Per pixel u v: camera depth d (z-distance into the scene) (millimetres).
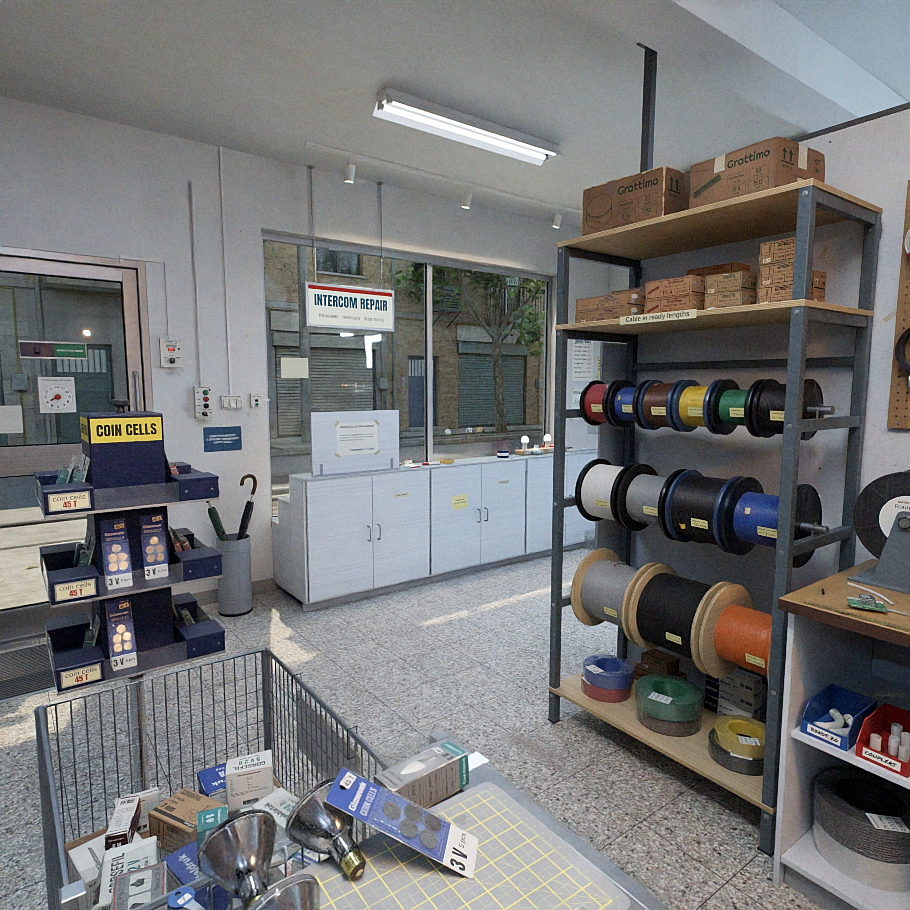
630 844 1931
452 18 2477
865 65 2851
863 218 1889
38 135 3274
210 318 3872
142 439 1587
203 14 2459
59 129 3325
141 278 3623
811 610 1605
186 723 2612
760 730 2117
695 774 2277
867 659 2036
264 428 4142
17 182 3238
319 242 4356
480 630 3592
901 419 1944
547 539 5066
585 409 2510
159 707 2740
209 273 3844
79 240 3423
